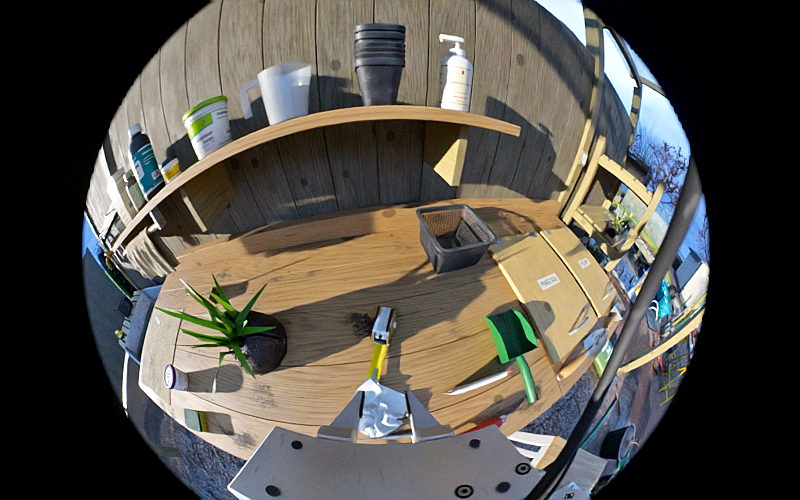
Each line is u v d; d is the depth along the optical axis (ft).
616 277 4.246
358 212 1.821
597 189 2.392
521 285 1.453
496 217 2.252
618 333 2.647
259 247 1.764
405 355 1.144
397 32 0.421
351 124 1.241
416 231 2.063
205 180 0.837
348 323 1.308
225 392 0.706
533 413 0.692
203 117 0.405
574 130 1.330
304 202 1.690
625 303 3.360
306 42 0.555
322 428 0.222
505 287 1.519
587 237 3.721
